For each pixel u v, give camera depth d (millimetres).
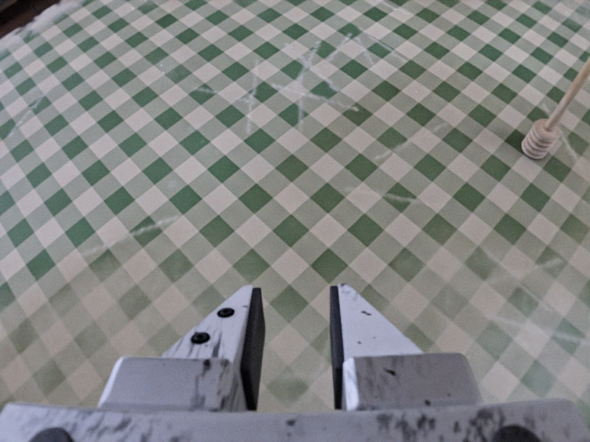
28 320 261
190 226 289
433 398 61
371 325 83
